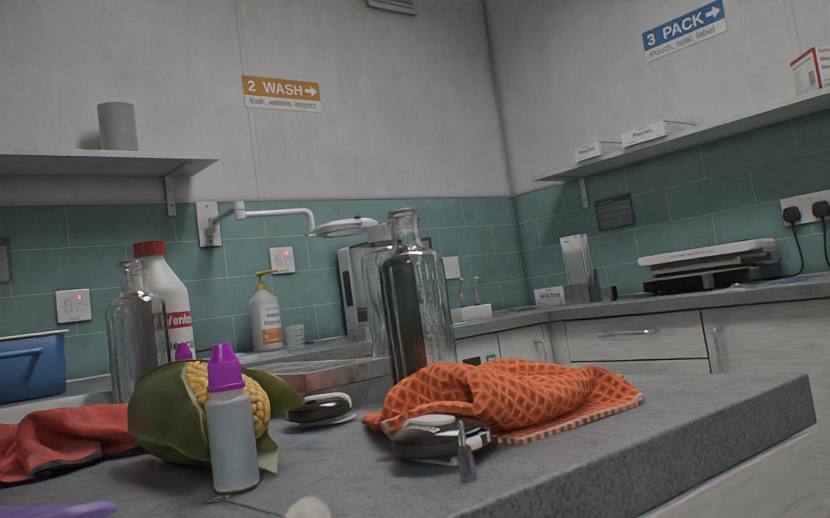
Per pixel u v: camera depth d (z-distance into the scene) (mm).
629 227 2601
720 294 1719
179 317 745
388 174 2645
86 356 1894
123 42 2097
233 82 2303
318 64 2524
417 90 2803
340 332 2400
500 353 2030
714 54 2321
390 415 387
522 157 2999
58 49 1979
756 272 2079
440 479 304
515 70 3003
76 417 493
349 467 352
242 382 339
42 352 1278
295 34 2483
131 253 2010
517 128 3012
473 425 328
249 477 331
